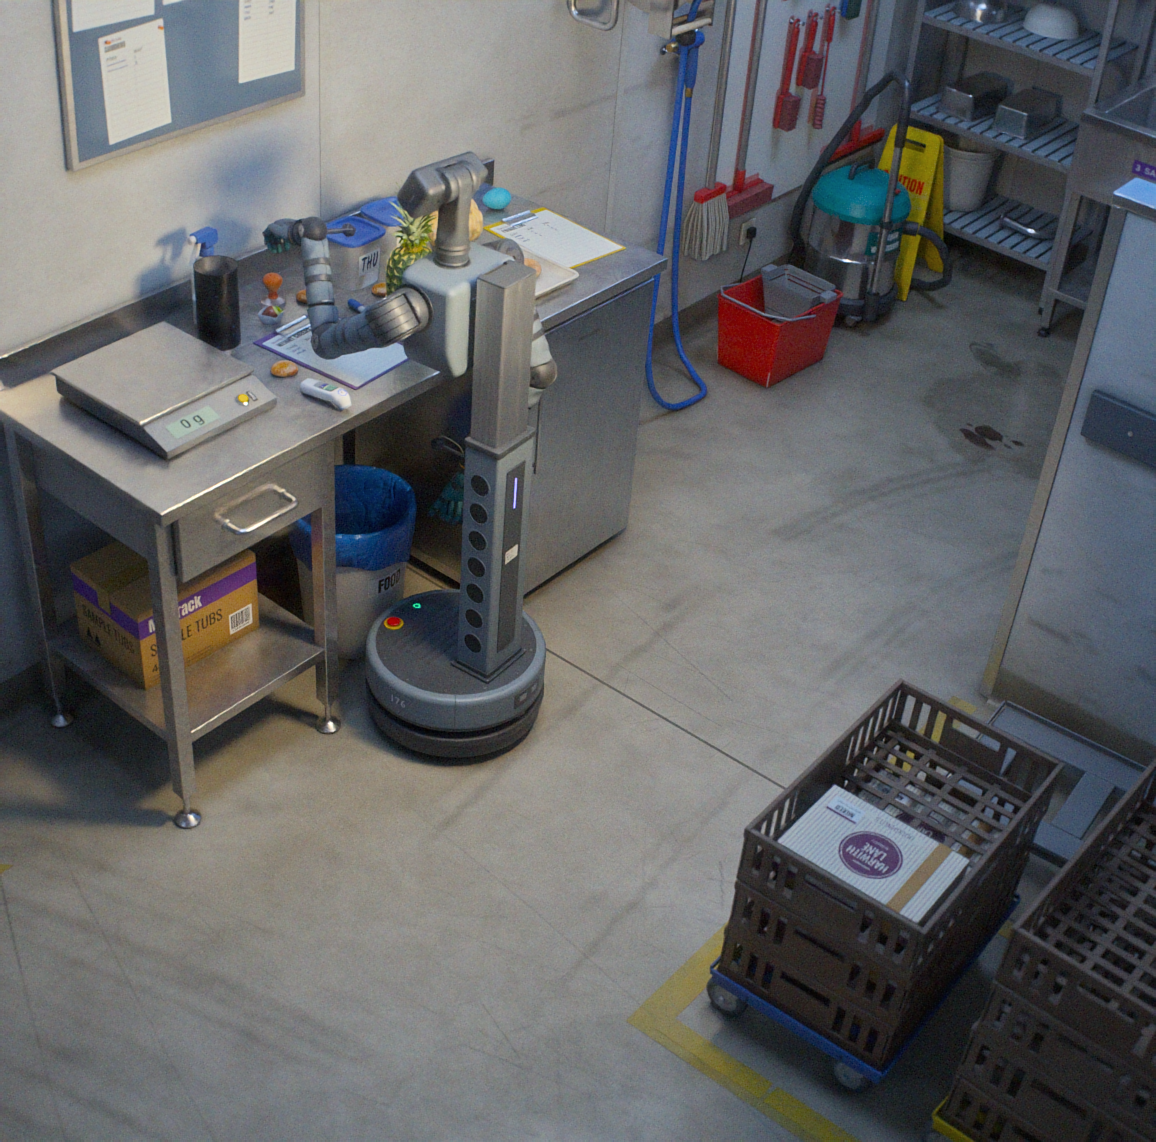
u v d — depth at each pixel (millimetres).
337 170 4053
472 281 3353
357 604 4115
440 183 3264
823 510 4975
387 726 3948
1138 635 3918
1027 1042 2782
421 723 3861
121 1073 3145
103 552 3715
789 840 3103
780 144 5754
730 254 5833
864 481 5128
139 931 3445
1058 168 5892
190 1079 3150
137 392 3393
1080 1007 2664
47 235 3423
